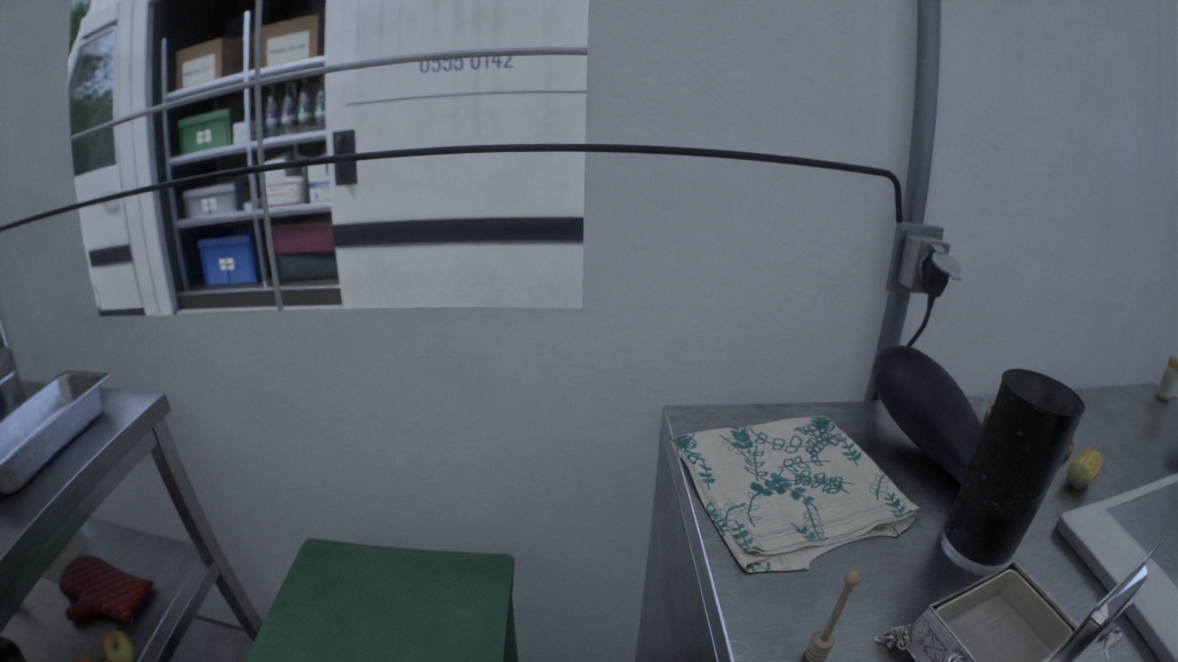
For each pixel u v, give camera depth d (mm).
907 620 403
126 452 615
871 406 779
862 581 456
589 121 690
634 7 625
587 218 747
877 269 788
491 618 709
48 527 413
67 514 457
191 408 841
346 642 631
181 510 783
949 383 616
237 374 817
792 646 393
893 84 665
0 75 479
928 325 837
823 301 811
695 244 769
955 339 856
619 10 626
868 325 829
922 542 497
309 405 855
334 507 952
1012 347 882
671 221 754
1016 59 638
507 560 820
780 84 672
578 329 817
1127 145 700
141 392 722
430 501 948
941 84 661
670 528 692
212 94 620
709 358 847
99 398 625
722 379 864
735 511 543
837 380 871
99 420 622
